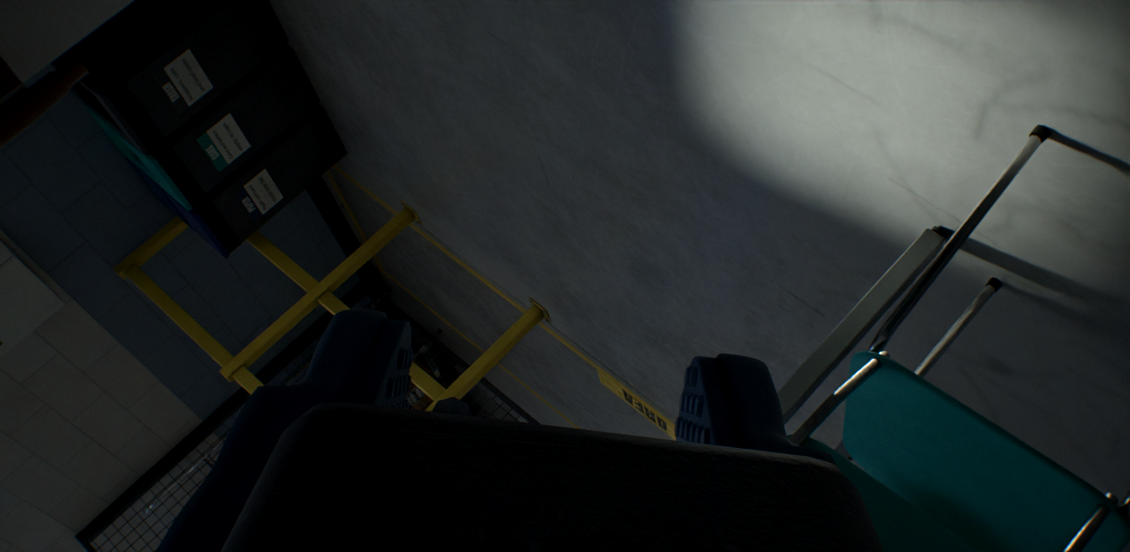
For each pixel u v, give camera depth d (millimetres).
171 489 5776
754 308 2848
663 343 3553
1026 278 1939
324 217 5574
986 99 1688
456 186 3934
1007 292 2009
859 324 1931
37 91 2171
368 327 145
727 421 134
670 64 2275
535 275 4026
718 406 138
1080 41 1479
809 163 2168
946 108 1768
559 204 3320
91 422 5181
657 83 2370
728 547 51
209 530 102
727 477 56
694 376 149
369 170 4648
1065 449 2257
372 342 142
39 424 4944
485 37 2837
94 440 5265
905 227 2091
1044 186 1735
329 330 144
